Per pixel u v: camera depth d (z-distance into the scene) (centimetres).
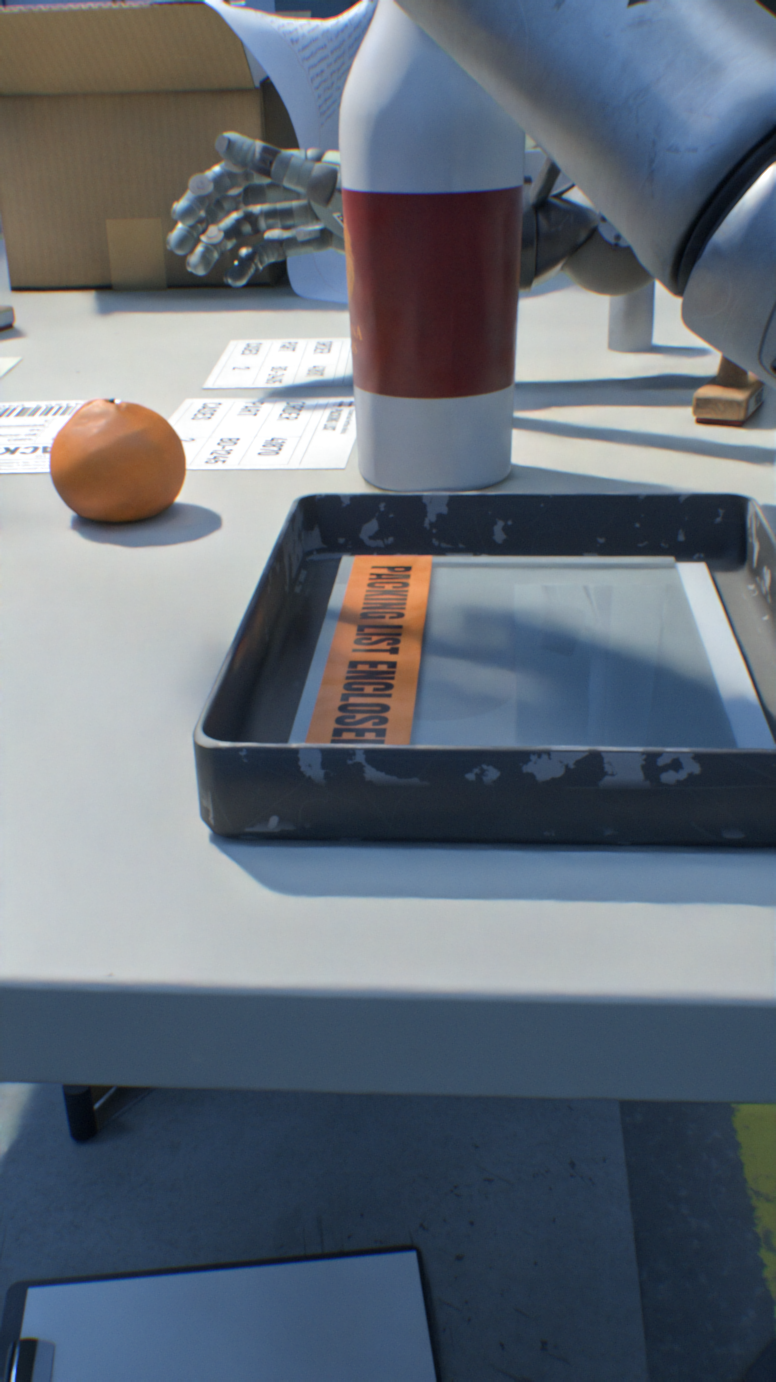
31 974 32.1
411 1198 112.9
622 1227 109.6
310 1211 111.9
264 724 42.9
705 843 36.1
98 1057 32.7
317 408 80.3
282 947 32.8
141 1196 113.7
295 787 36.1
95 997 31.9
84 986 31.9
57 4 1031.6
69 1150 118.6
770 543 49.4
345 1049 32.1
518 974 31.7
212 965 32.3
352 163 59.7
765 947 32.4
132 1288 104.6
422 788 35.8
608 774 35.3
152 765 41.3
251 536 60.1
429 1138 119.1
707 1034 31.2
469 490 64.8
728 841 36.0
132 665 47.9
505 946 32.7
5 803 39.4
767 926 33.1
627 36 35.8
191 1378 97.3
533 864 35.9
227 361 92.8
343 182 61.1
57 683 46.7
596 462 69.2
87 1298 103.8
